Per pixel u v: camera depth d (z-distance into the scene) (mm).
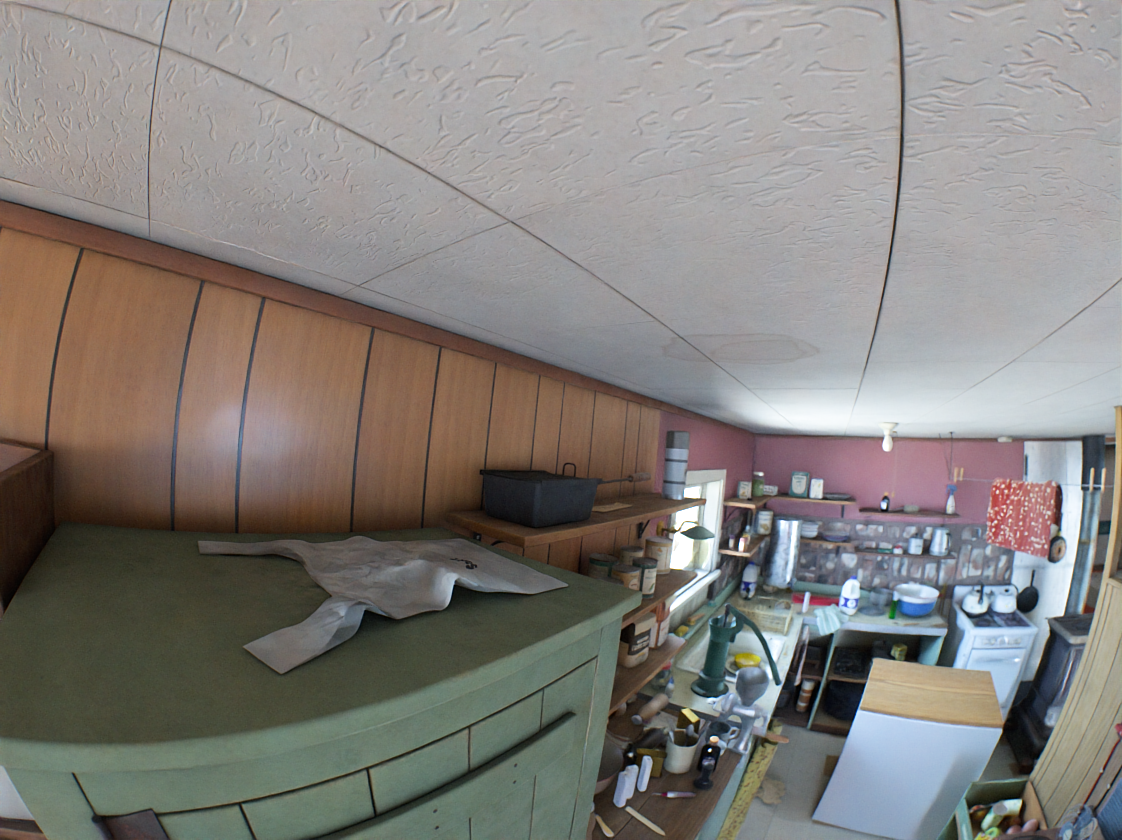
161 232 336
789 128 198
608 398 1295
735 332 627
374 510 666
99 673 105
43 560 156
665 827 700
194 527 413
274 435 528
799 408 1441
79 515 268
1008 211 183
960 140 149
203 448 435
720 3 126
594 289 519
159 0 76
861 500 2570
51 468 231
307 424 573
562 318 656
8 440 183
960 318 393
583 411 1185
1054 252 192
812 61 144
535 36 160
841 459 2718
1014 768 762
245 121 197
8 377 185
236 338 477
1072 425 1044
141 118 155
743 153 231
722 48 153
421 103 209
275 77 165
